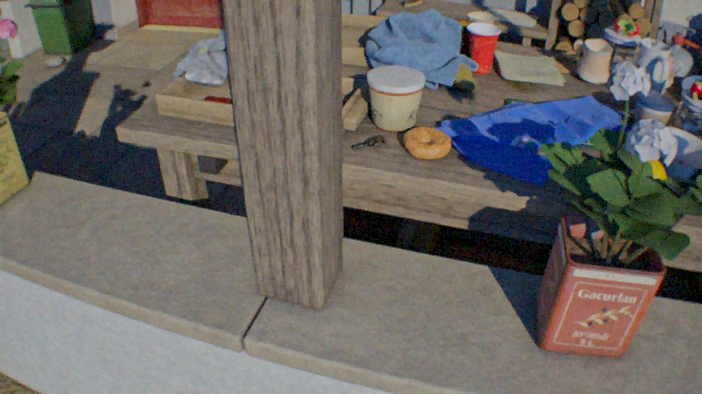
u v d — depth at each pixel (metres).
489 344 0.828
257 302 0.904
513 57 1.367
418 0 2.891
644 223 0.654
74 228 1.054
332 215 0.833
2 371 1.418
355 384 0.817
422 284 0.939
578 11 2.467
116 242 1.021
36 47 3.743
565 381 0.762
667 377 0.751
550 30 2.613
